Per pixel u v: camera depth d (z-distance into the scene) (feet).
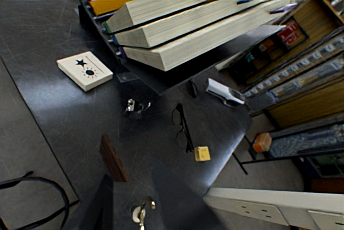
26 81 0.785
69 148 0.758
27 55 0.846
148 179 0.911
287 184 8.039
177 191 0.186
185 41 0.523
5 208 2.435
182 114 1.182
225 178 5.597
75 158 0.753
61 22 1.073
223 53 0.752
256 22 0.682
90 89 0.965
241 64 10.763
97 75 0.951
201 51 0.582
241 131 1.808
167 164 1.032
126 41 0.793
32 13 0.979
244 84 11.182
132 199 0.813
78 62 0.918
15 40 0.846
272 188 7.056
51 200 2.771
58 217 2.723
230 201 0.916
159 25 0.524
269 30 0.860
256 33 0.874
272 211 0.698
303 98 8.974
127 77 1.155
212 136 1.450
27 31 0.907
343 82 7.528
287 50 7.785
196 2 0.649
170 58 0.518
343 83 7.542
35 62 0.853
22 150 2.858
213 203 1.073
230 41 0.873
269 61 8.563
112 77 1.073
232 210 0.940
